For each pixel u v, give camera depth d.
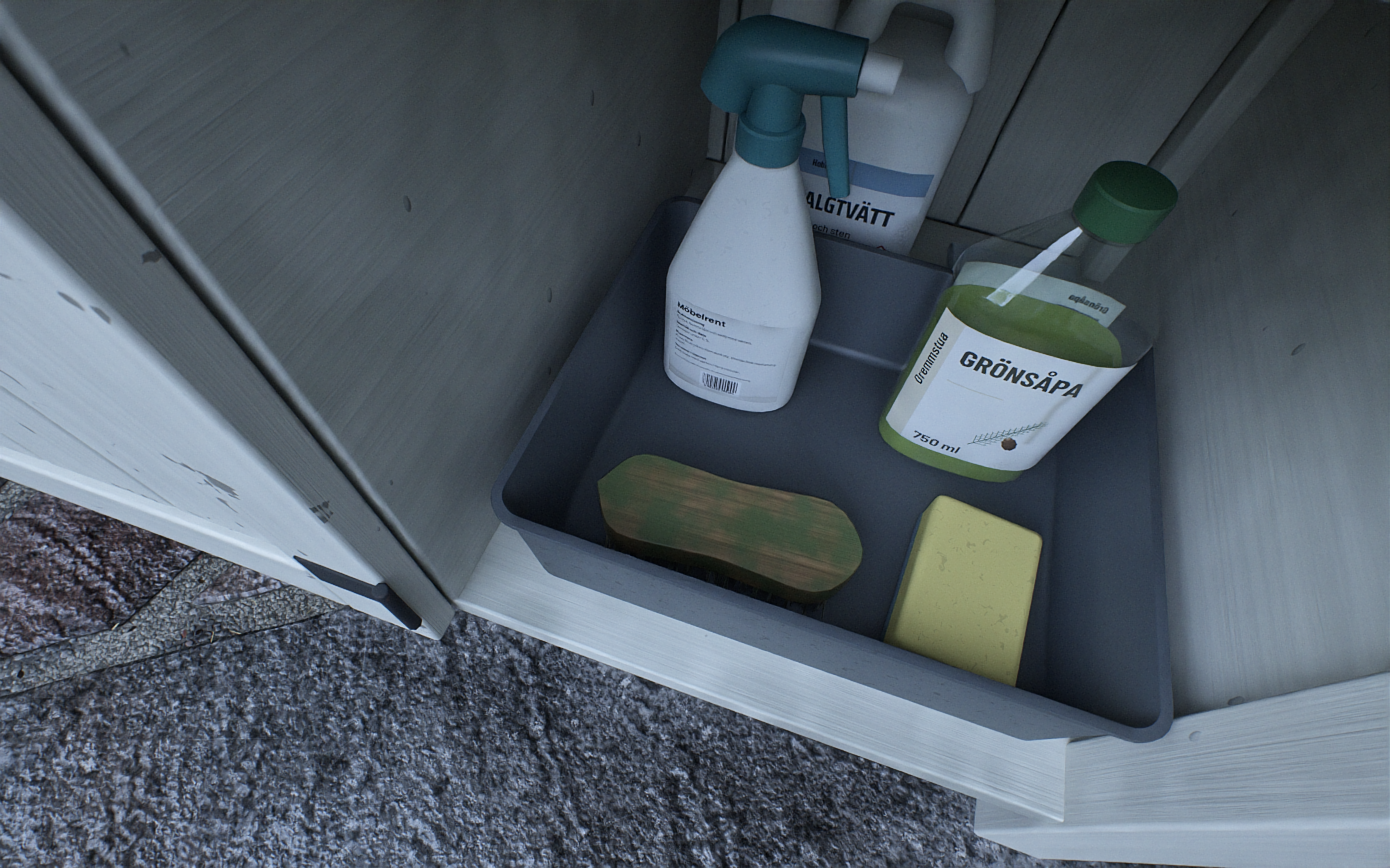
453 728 0.436
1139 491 0.342
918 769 0.340
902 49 0.393
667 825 0.415
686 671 0.358
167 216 0.146
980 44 0.376
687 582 0.291
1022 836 0.374
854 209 0.447
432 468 0.295
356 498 0.251
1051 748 0.349
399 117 0.205
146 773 0.410
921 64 0.387
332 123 0.181
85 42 0.122
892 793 0.434
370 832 0.401
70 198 0.130
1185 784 0.262
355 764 0.421
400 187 0.216
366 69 0.186
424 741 0.431
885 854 0.415
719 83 0.282
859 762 0.443
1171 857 0.300
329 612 0.472
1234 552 0.303
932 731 0.350
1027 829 0.362
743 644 0.368
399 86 0.201
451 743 0.431
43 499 0.502
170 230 0.148
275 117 0.163
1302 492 0.277
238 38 0.149
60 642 0.451
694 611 0.337
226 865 0.388
